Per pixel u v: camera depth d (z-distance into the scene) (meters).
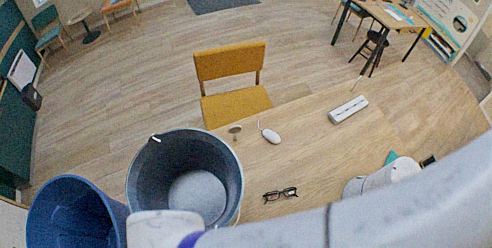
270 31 2.407
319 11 2.782
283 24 2.506
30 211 0.584
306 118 0.882
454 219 0.061
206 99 1.272
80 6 2.197
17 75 1.527
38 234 0.601
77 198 0.860
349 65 2.152
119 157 1.564
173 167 0.692
